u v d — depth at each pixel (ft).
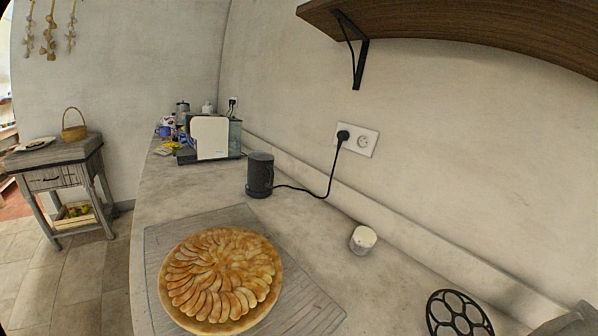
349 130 1.683
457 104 0.978
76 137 1.979
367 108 1.530
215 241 0.968
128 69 2.863
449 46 0.908
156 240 0.913
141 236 0.918
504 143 0.779
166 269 0.707
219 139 2.333
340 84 1.700
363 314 0.817
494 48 0.679
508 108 0.718
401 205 1.422
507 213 0.792
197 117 1.981
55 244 1.611
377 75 1.393
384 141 1.462
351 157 1.750
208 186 1.781
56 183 1.611
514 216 0.752
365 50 1.398
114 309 1.658
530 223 0.658
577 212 0.380
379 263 1.225
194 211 1.351
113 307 1.676
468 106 0.923
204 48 4.098
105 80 2.511
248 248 0.988
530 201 0.663
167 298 0.573
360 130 1.592
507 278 0.716
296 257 1.165
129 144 3.625
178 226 1.138
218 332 0.521
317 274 1.057
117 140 3.317
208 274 0.748
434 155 1.167
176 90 4.093
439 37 0.909
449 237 1.127
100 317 1.358
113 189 3.567
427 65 1.069
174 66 3.747
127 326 1.551
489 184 0.886
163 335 0.465
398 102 1.308
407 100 1.250
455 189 1.076
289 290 0.857
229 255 0.900
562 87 0.391
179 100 4.281
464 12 0.548
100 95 2.552
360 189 1.724
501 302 0.717
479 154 0.920
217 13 3.787
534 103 0.573
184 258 0.785
